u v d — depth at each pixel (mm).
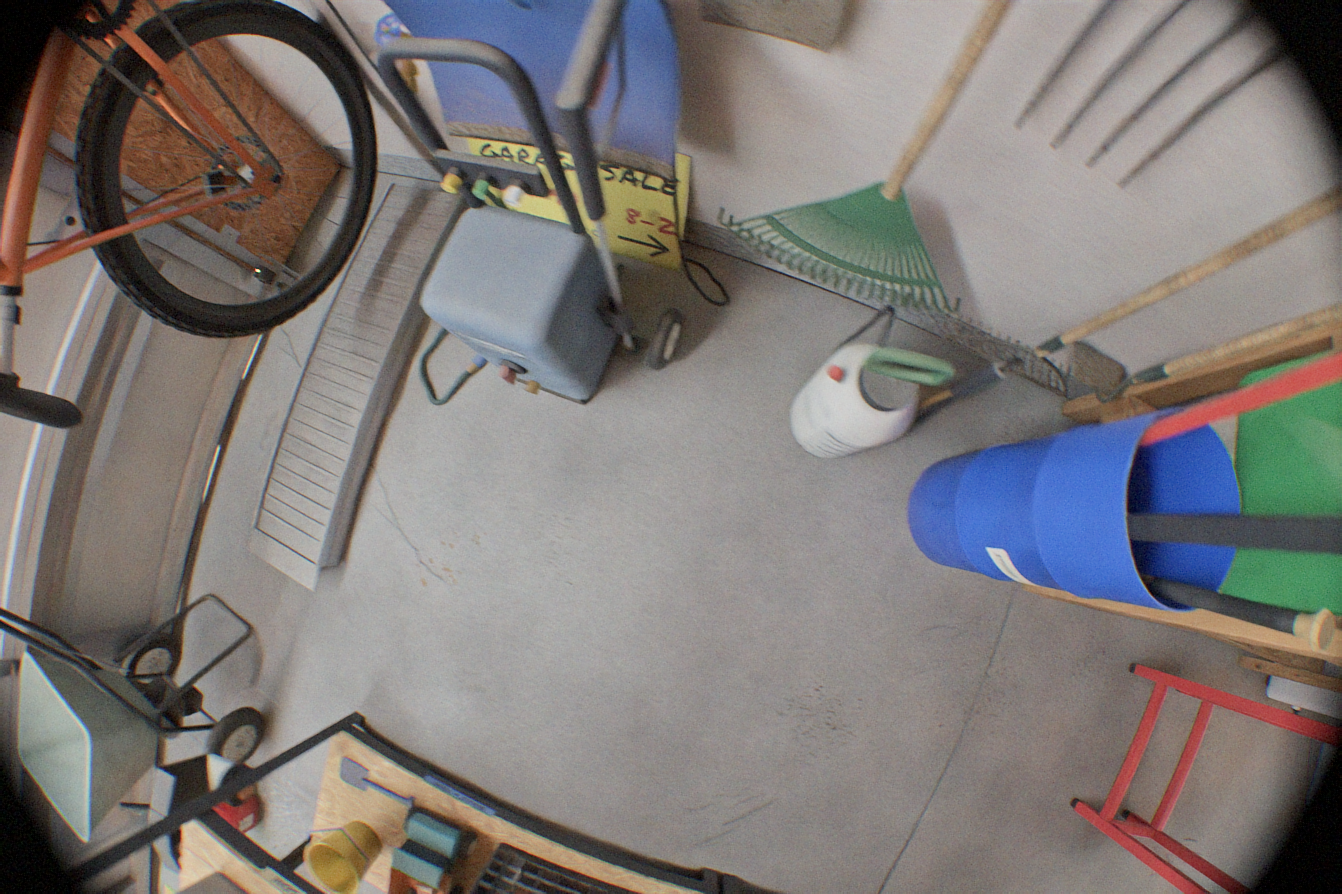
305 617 1108
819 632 1054
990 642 1024
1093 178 495
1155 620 626
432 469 1148
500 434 1152
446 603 1100
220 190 663
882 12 431
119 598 925
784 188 852
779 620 1063
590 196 557
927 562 1063
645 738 1036
